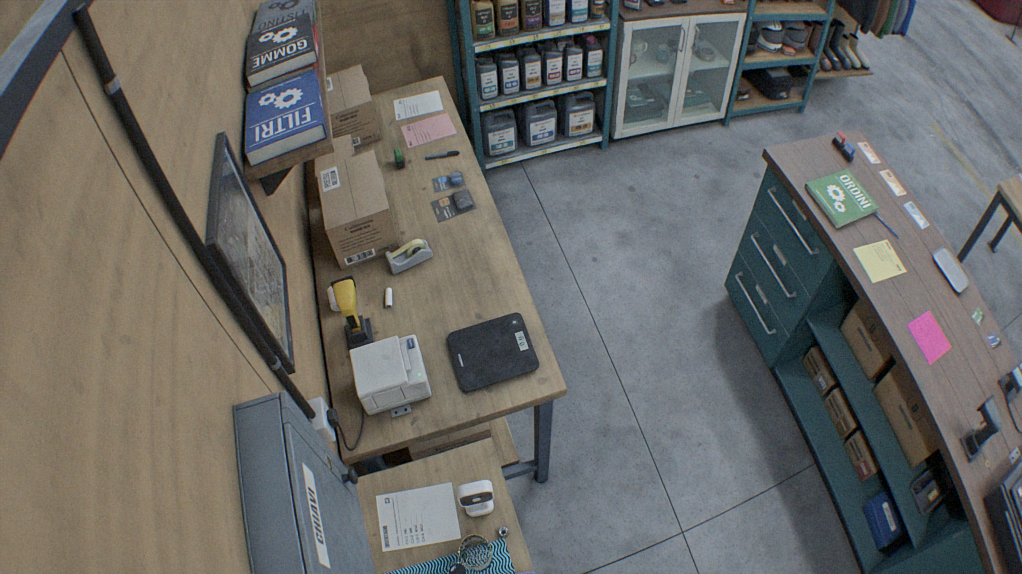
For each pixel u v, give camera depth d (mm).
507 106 3161
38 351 366
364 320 1775
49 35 403
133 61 659
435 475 1468
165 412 612
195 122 944
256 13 1708
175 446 613
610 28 2709
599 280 2887
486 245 1935
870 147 2035
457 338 1726
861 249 1732
